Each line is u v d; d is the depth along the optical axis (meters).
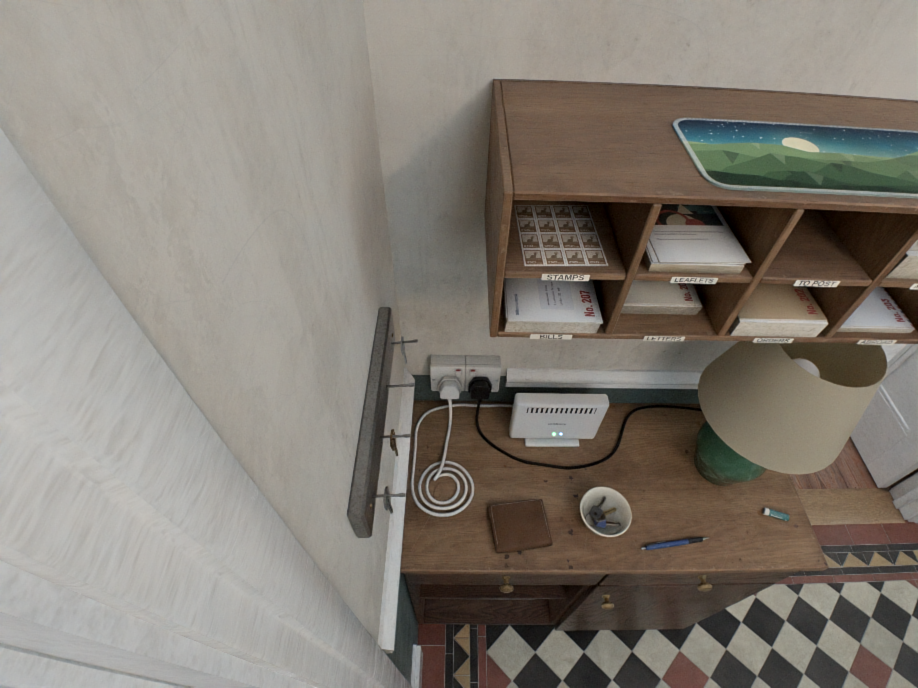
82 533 0.127
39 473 0.113
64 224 0.112
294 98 0.316
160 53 0.171
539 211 0.572
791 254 0.534
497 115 0.526
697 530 0.954
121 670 0.216
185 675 0.224
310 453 0.368
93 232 0.142
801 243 0.547
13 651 0.161
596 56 0.568
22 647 0.165
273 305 0.289
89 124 0.138
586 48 0.562
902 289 0.617
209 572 0.196
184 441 0.166
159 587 0.162
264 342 0.276
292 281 0.322
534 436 1.060
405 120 0.630
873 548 1.725
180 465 0.163
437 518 0.961
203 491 0.179
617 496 0.957
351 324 0.507
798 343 0.876
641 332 0.581
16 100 0.113
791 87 0.591
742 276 0.508
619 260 0.519
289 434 0.321
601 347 0.989
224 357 0.228
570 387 1.069
